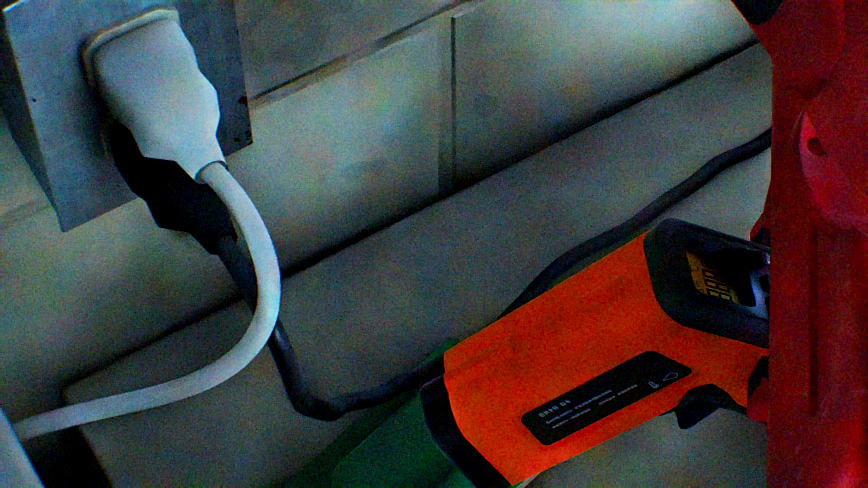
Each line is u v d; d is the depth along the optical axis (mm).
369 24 798
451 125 884
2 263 779
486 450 684
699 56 958
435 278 891
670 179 924
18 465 611
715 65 961
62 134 665
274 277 619
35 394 857
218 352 867
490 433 675
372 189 886
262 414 851
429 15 816
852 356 550
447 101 868
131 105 629
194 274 858
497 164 929
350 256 895
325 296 884
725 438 852
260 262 616
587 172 924
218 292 878
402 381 808
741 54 965
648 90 955
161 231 822
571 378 655
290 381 662
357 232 905
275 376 861
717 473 843
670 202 910
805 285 599
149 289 847
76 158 678
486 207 912
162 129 626
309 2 767
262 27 762
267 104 799
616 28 900
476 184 919
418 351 870
